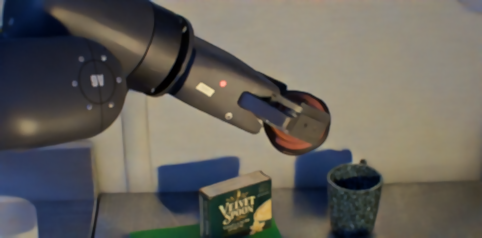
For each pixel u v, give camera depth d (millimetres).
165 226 1456
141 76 756
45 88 617
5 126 600
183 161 1529
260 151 1528
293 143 877
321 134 867
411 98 1496
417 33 1444
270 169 1544
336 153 1536
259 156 1532
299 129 842
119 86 661
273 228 1445
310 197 1528
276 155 1533
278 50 1446
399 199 1519
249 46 1440
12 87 602
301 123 840
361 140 1527
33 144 618
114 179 1539
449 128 1525
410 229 1441
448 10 1428
